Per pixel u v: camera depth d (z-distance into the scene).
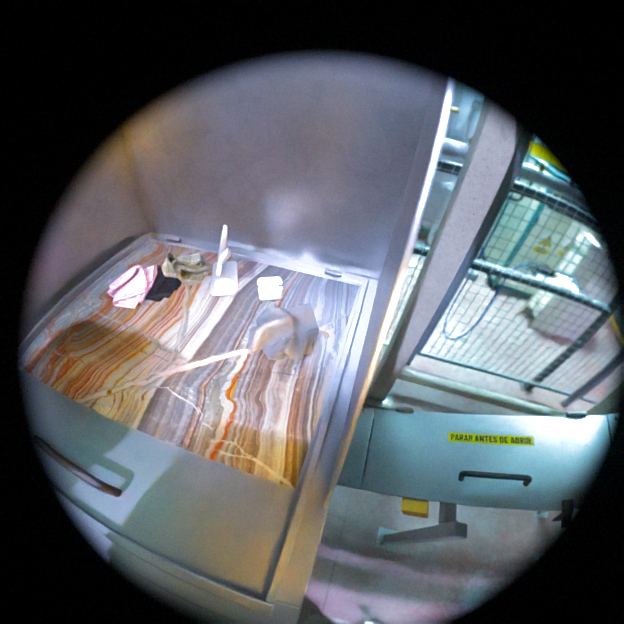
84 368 0.489
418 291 0.961
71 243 0.589
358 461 0.693
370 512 1.202
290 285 0.703
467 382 1.730
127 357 0.516
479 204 0.687
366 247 0.703
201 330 0.578
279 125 0.530
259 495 0.385
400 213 0.514
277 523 0.362
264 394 0.492
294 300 0.666
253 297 0.661
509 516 1.206
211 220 0.763
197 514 0.358
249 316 0.617
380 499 1.242
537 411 1.308
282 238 0.750
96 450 0.395
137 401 0.458
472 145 0.622
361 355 0.549
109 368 0.495
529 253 2.063
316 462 0.407
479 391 1.360
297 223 0.703
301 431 0.453
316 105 0.484
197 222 0.780
